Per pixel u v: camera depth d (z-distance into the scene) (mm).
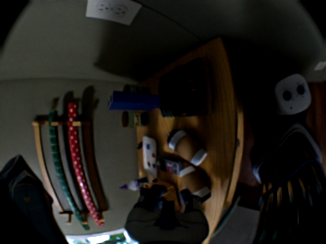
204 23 185
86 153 444
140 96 355
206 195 196
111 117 562
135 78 560
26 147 207
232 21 155
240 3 96
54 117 301
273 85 509
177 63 350
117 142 573
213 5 125
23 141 197
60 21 97
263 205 167
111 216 457
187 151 243
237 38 210
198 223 74
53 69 274
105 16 141
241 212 510
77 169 342
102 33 197
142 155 577
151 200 127
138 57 351
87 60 305
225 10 129
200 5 132
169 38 254
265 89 583
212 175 233
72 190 353
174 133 280
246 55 281
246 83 575
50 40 130
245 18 130
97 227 362
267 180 272
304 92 117
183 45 286
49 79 325
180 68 307
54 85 350
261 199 209
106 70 420
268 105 554
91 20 141
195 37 240
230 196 577
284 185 150
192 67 261
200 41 256
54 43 151
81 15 114
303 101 129
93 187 441
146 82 542
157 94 452
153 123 476
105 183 493
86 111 474
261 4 70
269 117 562
